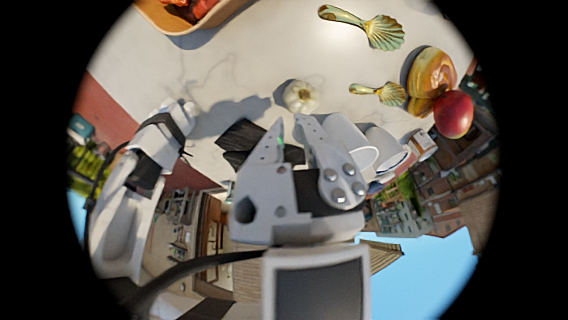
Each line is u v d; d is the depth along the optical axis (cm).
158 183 7.8
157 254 159.7
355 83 13.0
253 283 112.6
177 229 189.2
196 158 24.5
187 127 12.5
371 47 8.1
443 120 7.1
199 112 15.0
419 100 10.7
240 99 14.7
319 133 7.7
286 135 21.7
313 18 6.4
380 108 16.3
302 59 10.7
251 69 11.3
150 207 6.4
